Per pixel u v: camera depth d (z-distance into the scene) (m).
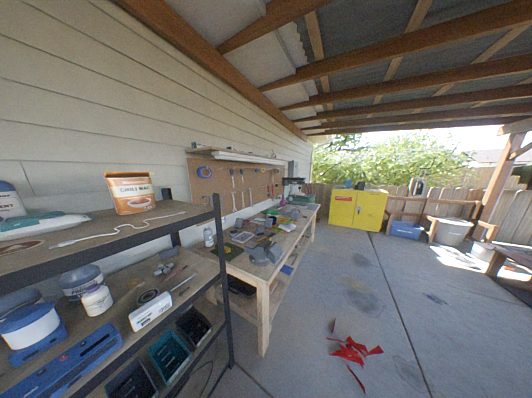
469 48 0.988
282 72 1.252
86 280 0.520
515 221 2.154
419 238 2.481
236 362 0.897
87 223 0.449
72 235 0.364
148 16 0.648
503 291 1.393
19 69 0.445
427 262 1.838
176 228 0.463
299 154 3.272
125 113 0.671
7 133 0.443
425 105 1.631
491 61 1.060
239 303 1.121
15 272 0.235
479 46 0.973
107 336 0.376
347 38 0.970
